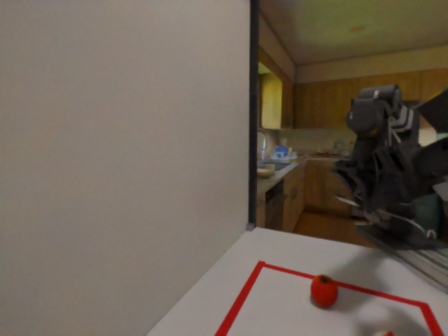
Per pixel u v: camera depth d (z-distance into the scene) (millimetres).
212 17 650
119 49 385
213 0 650
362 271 688
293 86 3870
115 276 400
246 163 953
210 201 693
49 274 306
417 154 389
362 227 899
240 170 897
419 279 648
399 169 403
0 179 256
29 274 286
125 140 405
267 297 580
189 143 580
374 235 827
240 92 858
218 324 498
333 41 2874
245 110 913
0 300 262
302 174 3304
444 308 540
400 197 388
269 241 886
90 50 341
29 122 278
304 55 3374
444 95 323
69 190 324
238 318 514
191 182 597
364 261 742
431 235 1702
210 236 704
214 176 708
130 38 403
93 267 362
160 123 482
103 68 361
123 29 390
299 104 3889
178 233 557
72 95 321
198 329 485
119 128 392
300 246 845
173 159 526
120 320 415
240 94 859
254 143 953
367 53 3305
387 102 485
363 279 650
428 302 559
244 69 882
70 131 321
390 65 3258
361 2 2031
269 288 614
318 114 3779
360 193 536
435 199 1669
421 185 377
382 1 2017
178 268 565
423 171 381
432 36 2744
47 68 292
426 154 374
